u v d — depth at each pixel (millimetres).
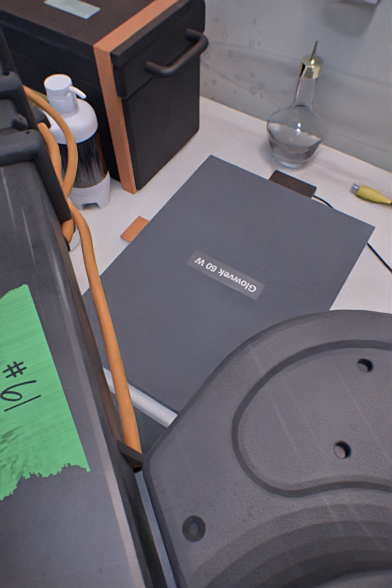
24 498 115
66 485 116
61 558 108
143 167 694
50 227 164
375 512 114
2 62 234
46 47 571
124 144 633
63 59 571
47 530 111
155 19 557
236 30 746
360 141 775
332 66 703
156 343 567
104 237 676
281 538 110
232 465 121
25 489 116
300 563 103
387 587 88
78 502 114
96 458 120
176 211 681
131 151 651
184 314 589
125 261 632
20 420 124
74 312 145
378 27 625
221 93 862
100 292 205
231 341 569
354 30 645
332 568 98
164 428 1247
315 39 685
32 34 568
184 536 112
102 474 118
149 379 542
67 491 116
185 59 573
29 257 154
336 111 757
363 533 109
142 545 112
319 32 674
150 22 553
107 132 646
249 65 782
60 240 179
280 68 754
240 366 136
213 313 590
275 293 606
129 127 615
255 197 697
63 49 557
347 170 758
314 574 97
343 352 141
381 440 127
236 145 787
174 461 121
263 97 816
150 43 558
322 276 621
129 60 539
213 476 119
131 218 696
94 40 530
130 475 140
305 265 631
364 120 741
